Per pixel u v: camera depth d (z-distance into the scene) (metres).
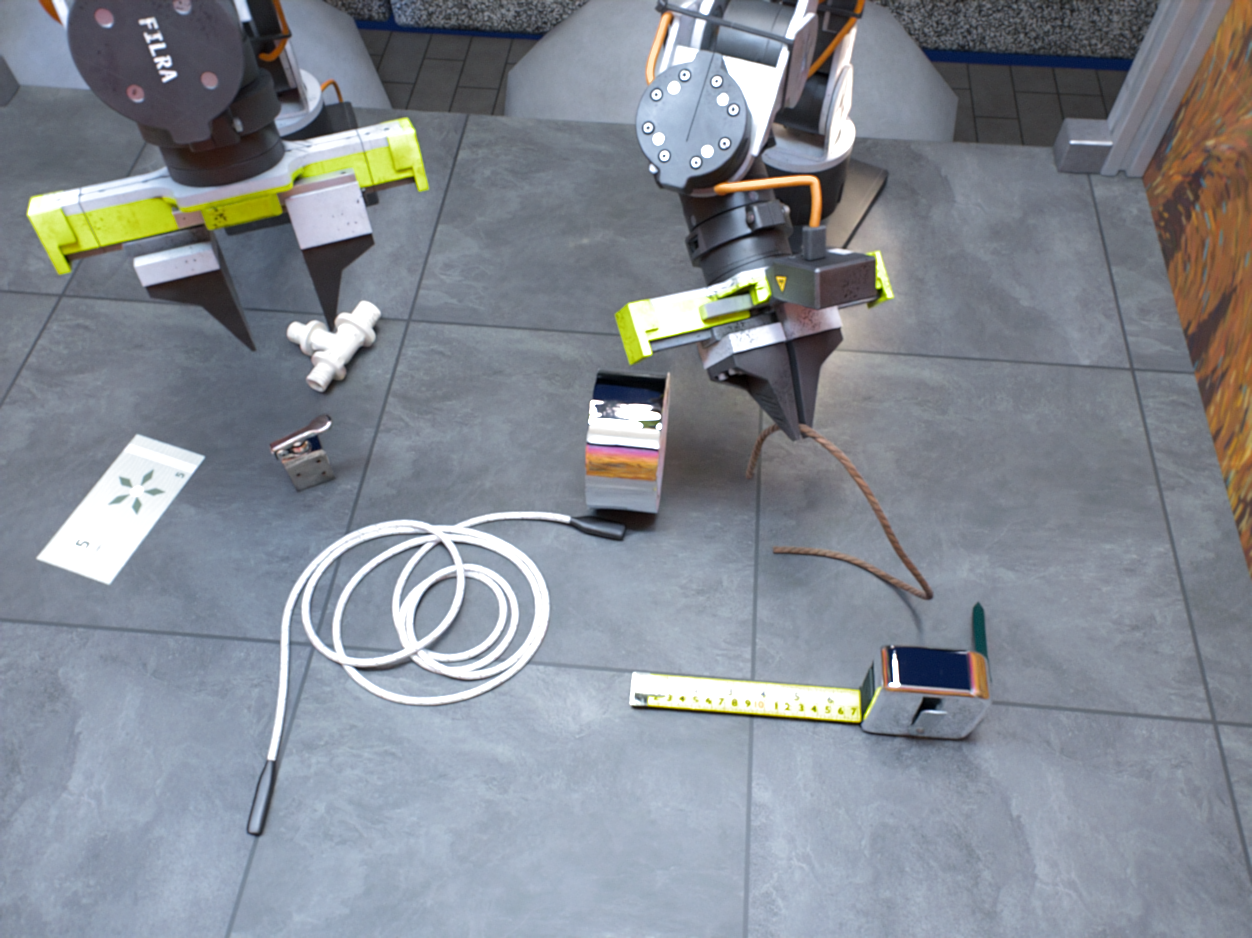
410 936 0.617
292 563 0.758
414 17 2.521
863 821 0.654
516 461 0.810
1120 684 0.707
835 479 0.801
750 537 0.771
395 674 0.710
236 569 0.756
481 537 0.762
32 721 0.691
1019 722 0.691
